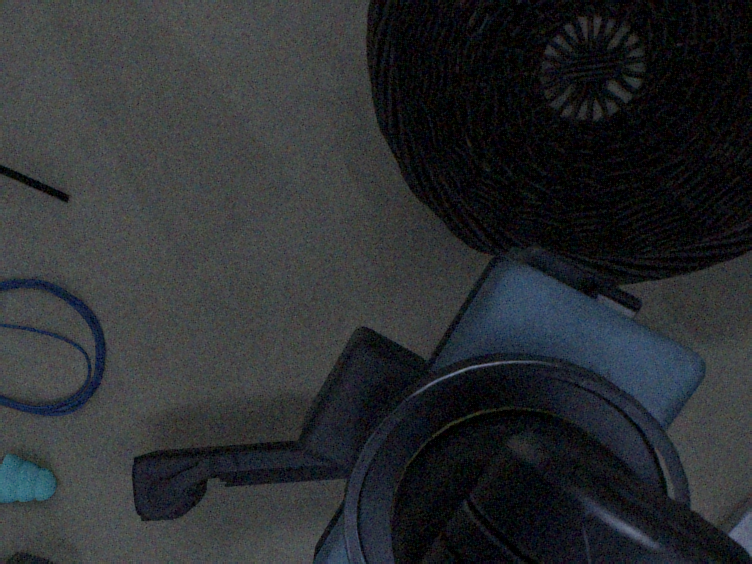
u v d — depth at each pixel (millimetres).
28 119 690
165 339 691
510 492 171
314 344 681
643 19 639
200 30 674
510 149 654
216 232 682
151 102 681
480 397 244
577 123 646
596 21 650
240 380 687
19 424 705
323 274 677
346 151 670
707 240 561
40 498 686
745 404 656
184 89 678
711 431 659
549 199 652
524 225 631
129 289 691
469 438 225
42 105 688
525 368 237
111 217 689
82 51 683
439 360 286
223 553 697
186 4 674
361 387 280
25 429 705
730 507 661
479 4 649
